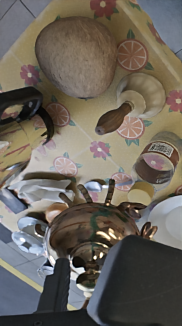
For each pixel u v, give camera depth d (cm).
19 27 103.2
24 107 39.9
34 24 35.7
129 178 51.9
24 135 36.5
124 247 5.9
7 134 33.3
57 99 43.4
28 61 39.7
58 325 11.2
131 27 34.5
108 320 5.0
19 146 35.3
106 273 6.0
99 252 20.6
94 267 19.8
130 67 38.2
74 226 20.9
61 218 21.7
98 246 20.8
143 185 31.7
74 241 20.7
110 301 5.2
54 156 51.5
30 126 39.8
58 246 20.8
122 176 51.8
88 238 20.9
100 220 21.6
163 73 38.0
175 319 5.6
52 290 15.5
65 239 20.7
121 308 5.2
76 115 44.8
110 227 21.8
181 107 41.0
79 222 21.1
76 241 20.8
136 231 24.3
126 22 34.2
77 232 20.8
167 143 39.6
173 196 52.9
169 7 91.7
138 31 34.8
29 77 41.5
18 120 37.9
